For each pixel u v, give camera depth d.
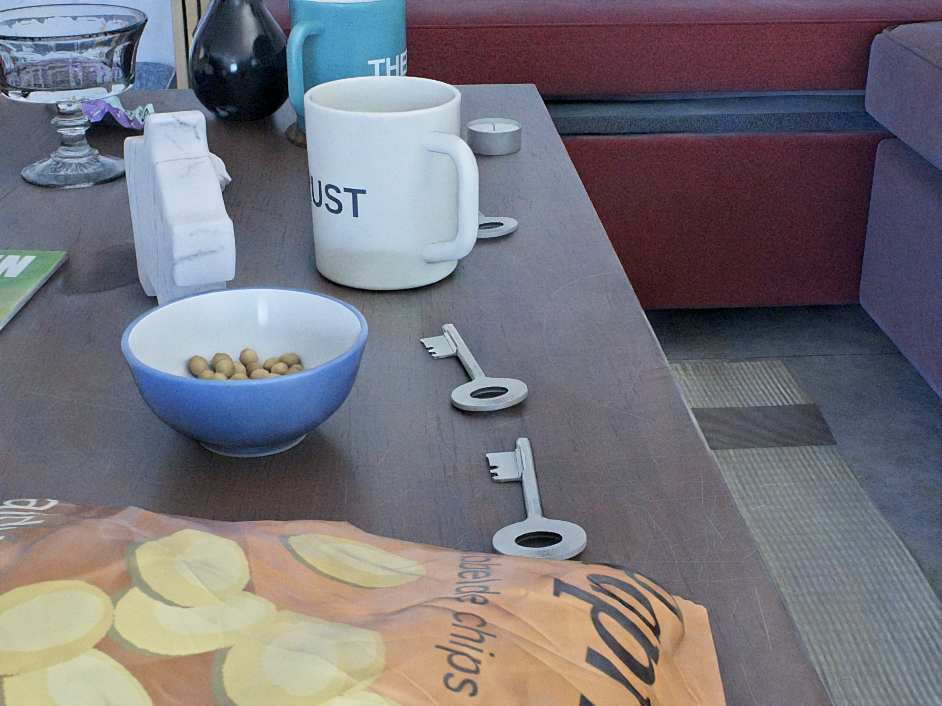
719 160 1.620
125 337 0.568
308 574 0.405
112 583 0.373
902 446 1.532
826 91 1.624
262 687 0.347
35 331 0.690
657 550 0.509
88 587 0.370
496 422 0.601
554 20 1.566
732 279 1.682
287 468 0.565
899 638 1.203
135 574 0.377
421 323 0.700
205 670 0.355
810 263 1.681
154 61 2.518
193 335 0.610
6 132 1.020
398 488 0.550
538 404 0.617
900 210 1.543
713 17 1.577
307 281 0.752
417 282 0.737
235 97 1.020
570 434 0.591
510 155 0.968
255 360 0.612
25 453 0.576
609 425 0.599
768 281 1.686
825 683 1.147
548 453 0.576
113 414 0.608
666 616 0.431
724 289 1.687
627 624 0.406
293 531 0.430
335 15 0.939
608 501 0.541
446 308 0.717
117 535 0.395
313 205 0.740
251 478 0.557
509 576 0.410
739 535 0.519
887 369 1.713
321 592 0.398
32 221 0.841
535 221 0.841
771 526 1.369
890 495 1.435
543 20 1.565
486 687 0.357
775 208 1.649
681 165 1.619
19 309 0.714
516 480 0.554
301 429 0.558
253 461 0.570
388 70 0.967
